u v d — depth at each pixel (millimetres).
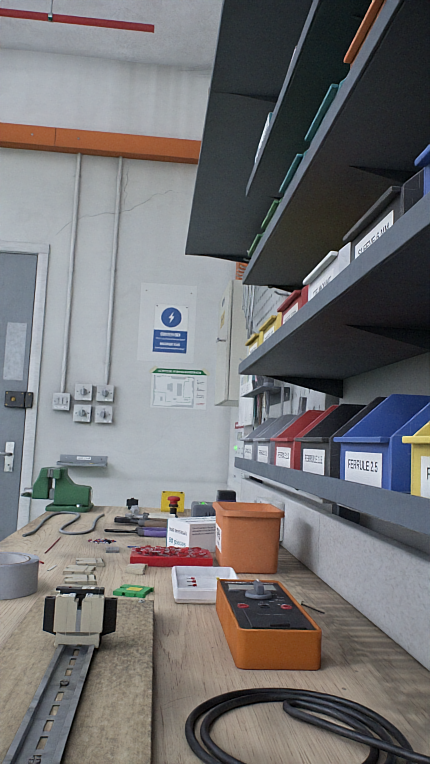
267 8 899
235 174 1459
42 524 1526
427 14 384
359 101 483
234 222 1777
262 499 1411
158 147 3200
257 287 1933
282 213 724
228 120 1216
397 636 706
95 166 3235
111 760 393
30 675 525
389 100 480
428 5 376
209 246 2006
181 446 3141
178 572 990
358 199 673
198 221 1783
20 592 836
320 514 1060
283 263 924
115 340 3159
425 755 424
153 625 687
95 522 1575
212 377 3190
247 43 979
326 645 696
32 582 858
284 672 607
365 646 699
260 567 1061
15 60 3247
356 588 854
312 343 694
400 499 330
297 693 547
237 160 1386
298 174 640
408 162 582
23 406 3053
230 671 603
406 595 688
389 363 825
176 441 3141
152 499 3101
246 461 894
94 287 3174
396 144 549
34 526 1487
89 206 3212
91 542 1297
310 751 452
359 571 846
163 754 438
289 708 508
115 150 3176
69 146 3155
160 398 3153
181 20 2968
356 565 859
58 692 492
